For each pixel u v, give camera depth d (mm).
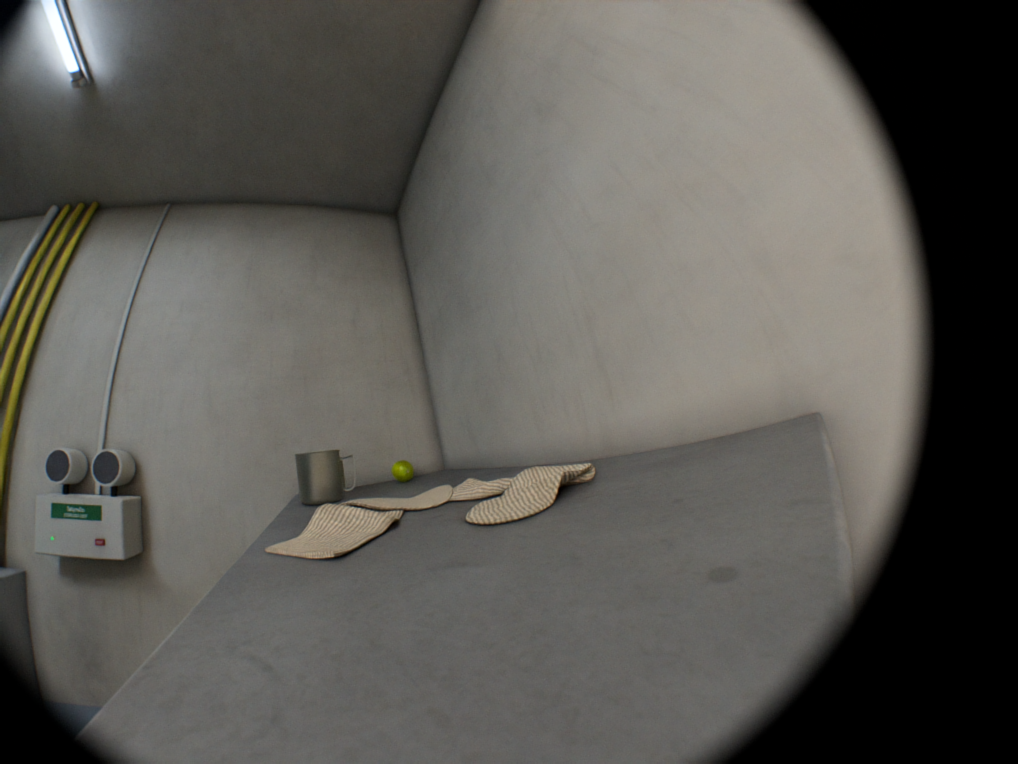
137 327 615
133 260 676
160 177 693
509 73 413
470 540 156
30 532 296
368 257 999
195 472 546
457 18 483
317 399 734
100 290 599
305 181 907
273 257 866
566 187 349
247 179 829
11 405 354
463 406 666
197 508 513
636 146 238
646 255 254
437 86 667
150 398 566
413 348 903
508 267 494
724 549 55
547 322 411
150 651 316
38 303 491
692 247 203
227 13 364
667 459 188
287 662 55
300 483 413
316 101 648
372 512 230
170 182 726
